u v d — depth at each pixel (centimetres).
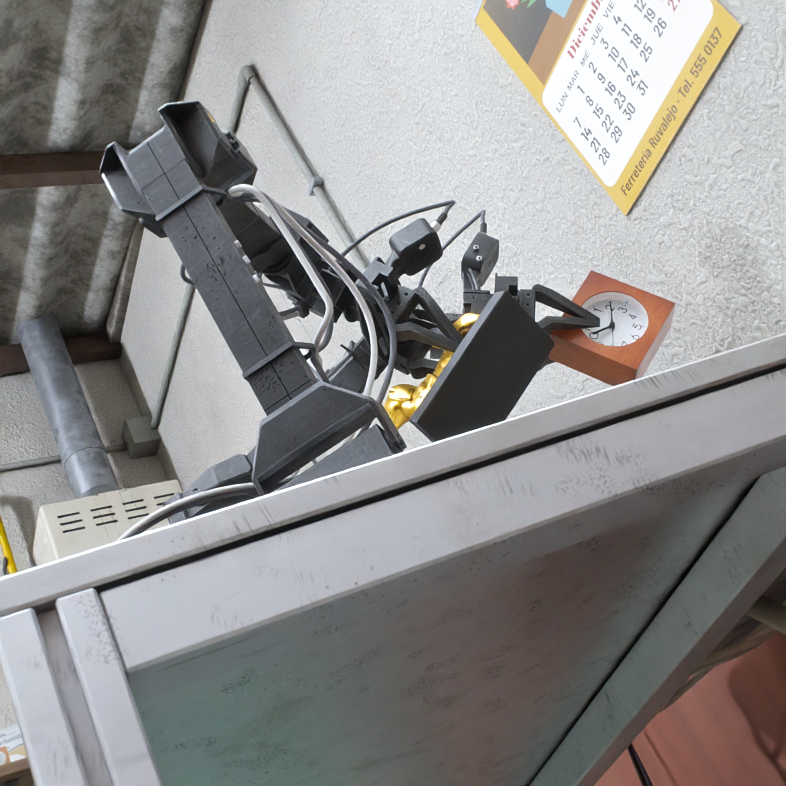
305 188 204.8
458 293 168.1
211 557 45.9
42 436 289.9
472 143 159.8
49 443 289.2
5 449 283.9
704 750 137.2
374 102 180.5
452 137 163.7
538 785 110.5
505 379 107.1
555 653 80.4
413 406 110.8
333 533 47.4
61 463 286.4
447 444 50.8
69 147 245.0
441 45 162.7
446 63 162.3
